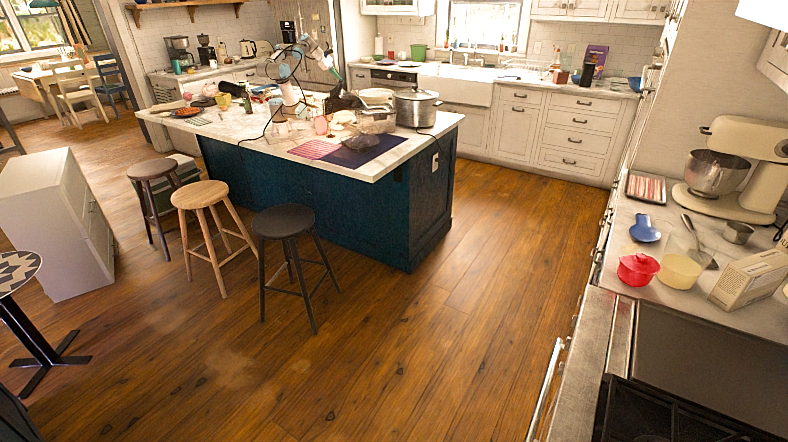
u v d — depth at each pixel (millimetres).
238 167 3040
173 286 2412
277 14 4230
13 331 1734
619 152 3205
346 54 4211
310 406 1704
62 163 2291
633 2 2875
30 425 1437
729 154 1302
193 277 2487
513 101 3498
